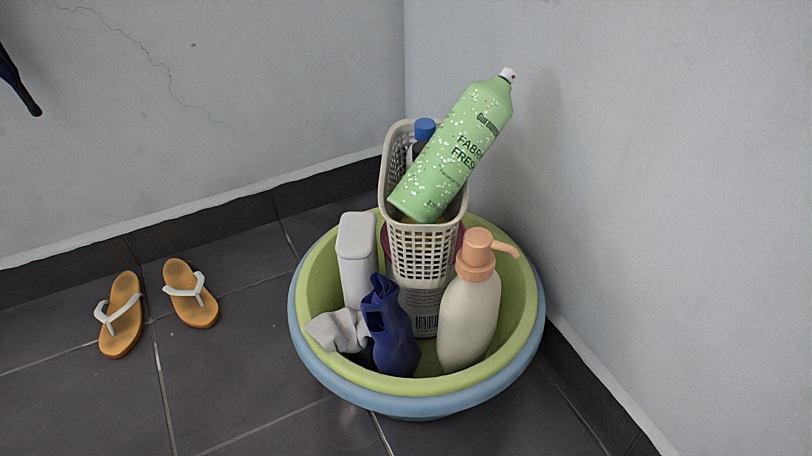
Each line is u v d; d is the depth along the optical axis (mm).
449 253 653
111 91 861
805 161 427
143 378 907
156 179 997
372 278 701
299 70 987
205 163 1022
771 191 461
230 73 931
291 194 1154
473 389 687
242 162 1058
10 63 742
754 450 576
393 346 665
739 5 434
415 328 847
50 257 990
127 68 850
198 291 984
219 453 814
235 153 1038
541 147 748
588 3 581
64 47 791
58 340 964
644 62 539
